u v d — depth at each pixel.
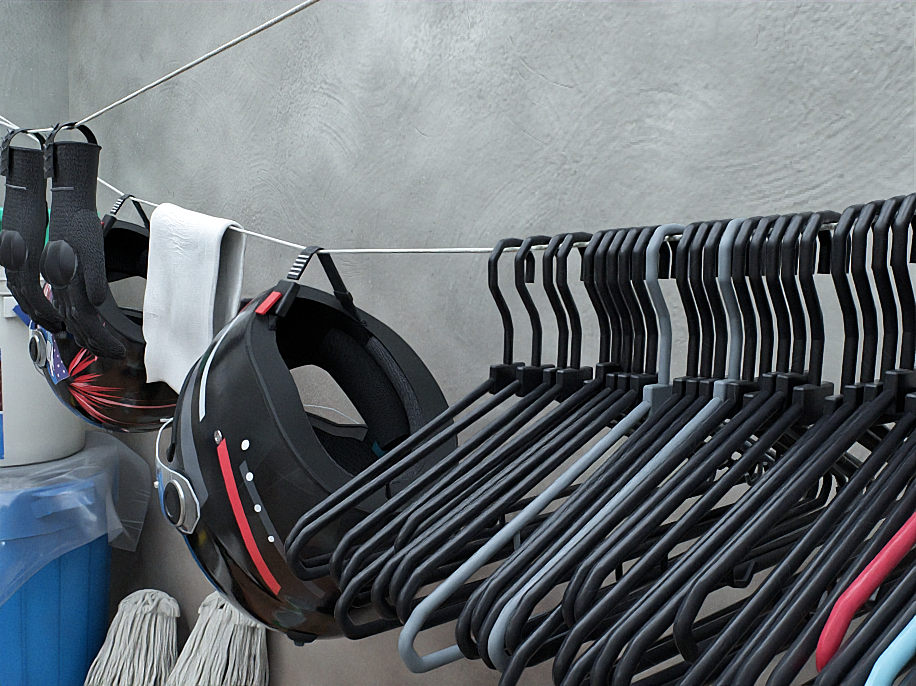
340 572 0.527
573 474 0.525
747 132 0.802
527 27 0.990
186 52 1.604
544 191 0.985
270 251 1.423
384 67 1.182
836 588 0.343
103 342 0.954
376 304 1.225
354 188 1.247
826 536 0.549
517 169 1.013
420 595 1.188
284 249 1.390
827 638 0.314
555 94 0.965
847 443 0.425
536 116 0.987
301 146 1.343
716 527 0.426
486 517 0.499
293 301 0.867
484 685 1.106
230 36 1.483
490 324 1.061
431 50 1.111
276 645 1.483
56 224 0.948
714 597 0.854
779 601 0.363
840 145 0.740
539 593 0.418
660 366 0.575
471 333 1.086
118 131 1.844
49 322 1.139
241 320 0.873
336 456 1.030
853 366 0.481
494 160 1.040
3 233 1.106
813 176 0.759
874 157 0.720
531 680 1.042
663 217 0.871
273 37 1.384
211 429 0.819
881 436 0.512
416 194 1.148
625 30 0.893
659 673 0.395
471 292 1.082
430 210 1.129
